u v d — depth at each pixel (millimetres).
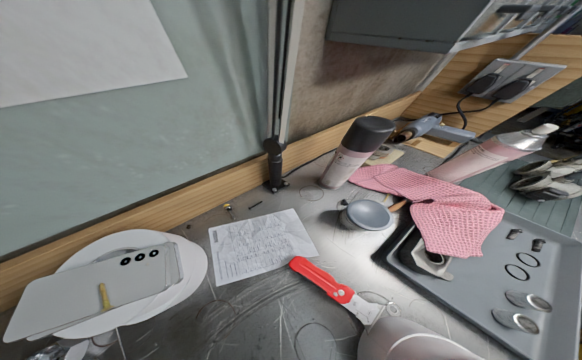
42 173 117
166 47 101
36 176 117
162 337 200
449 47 131
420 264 228
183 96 130
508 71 364
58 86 89
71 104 98
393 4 135
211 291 232
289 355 190
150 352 191
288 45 116
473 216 255
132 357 189
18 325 127
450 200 260
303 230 295
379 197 348
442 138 462
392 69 339
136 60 98
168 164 175
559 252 264
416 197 313
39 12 70
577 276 227
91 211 166
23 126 94
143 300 150
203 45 111
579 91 435
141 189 181
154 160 161
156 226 262
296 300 226
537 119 2373
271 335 202
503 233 290
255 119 195
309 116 302
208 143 183
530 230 289
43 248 181
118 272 152
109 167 141
